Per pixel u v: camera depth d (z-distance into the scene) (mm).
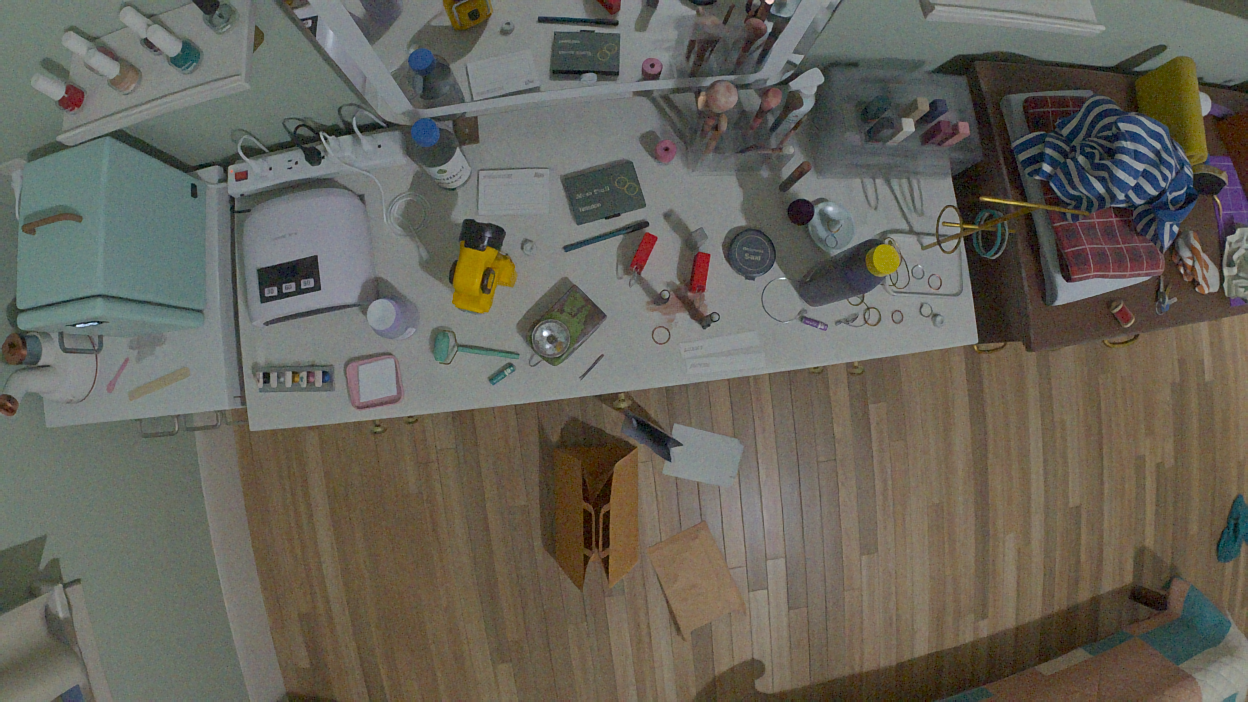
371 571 1624
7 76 508
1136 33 708
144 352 894
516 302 901
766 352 900
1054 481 1642
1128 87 811
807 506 1637
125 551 1097
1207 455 1648
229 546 1506
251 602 1552
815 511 1637
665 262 904
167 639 1164
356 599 1621
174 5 510
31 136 659
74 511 965
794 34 672
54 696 666
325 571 1623
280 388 889
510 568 1627
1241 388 1658
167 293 782
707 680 1618
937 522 1637
